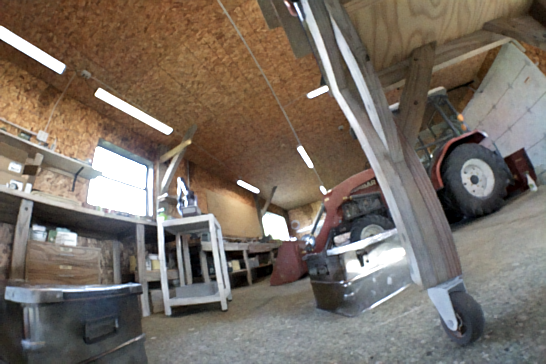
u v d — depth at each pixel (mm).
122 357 343
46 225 1298
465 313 246
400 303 669
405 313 558
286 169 5216
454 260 322
